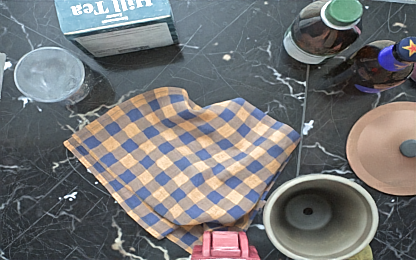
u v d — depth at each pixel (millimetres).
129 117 791
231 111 774
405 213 792
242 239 662
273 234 693
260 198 785
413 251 790
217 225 771
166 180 776
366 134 787
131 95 798
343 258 692
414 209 792
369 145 785
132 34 689
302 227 785
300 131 796
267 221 693
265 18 801
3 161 796
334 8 585
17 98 798
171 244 791
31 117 798
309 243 742
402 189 787
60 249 791
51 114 798
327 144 796
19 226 793
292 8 802
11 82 799
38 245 792
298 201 787
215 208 752
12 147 796
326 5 604
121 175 790
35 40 801
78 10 642
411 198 793
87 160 794
